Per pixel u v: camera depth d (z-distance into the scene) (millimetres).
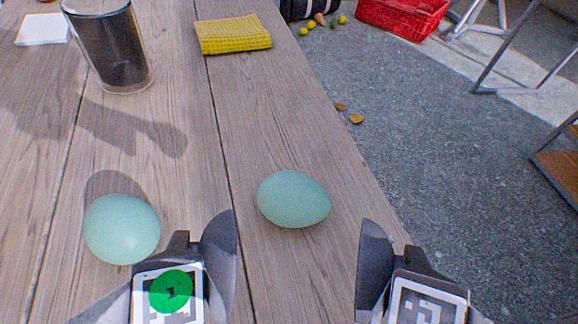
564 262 1125
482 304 997
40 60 458
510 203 1287
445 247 1123
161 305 77
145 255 250
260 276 274
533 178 1397
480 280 1050
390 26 2239
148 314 75
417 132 1539
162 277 78
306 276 278
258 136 392
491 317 972
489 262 1098
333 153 384
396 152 1430
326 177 357
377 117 1590
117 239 232
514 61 2135
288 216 271
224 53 516
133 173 336
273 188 273
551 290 1049
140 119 393
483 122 1641
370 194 346
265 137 392
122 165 342
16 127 366
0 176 319
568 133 1276
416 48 2135
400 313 81
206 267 100
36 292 250
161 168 344
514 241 1166
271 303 260
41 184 317
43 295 249
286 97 451
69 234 284
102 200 253
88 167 336
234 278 97
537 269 1097
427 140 1505
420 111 1657
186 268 82
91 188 319
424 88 1809
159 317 76
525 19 1451
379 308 79
